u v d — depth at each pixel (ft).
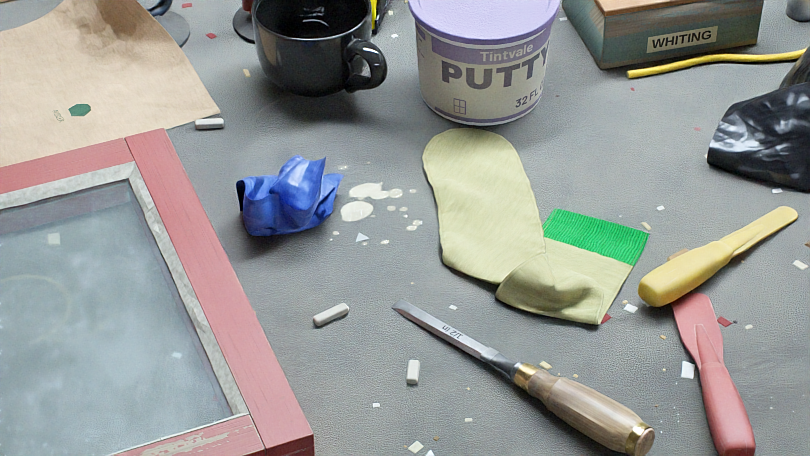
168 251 4.263
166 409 3.980
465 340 4.111
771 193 4.584
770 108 4.635
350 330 4.182
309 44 4.691
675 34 5.016
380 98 4.923
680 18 4.982
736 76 5.001
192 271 4.182
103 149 4.559
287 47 4.712
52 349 4.135
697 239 4.440
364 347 4.136
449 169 4.656
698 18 5.001
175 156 4.535
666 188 4.602
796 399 3.998
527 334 4.169
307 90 4.817
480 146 4.732
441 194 4.544
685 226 4.480
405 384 4.040
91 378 4.059
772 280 4.317
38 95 4.930
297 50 4.709
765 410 3.971
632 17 4.929
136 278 4.331
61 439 3.909
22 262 4.380
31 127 4.814
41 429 3.933
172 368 4.084
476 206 4.499
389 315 4.223
